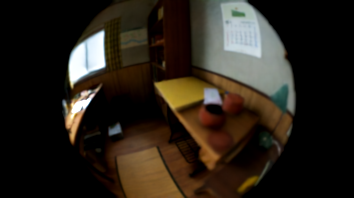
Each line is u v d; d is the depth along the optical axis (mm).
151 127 1427
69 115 435
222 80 694
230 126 402
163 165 869
